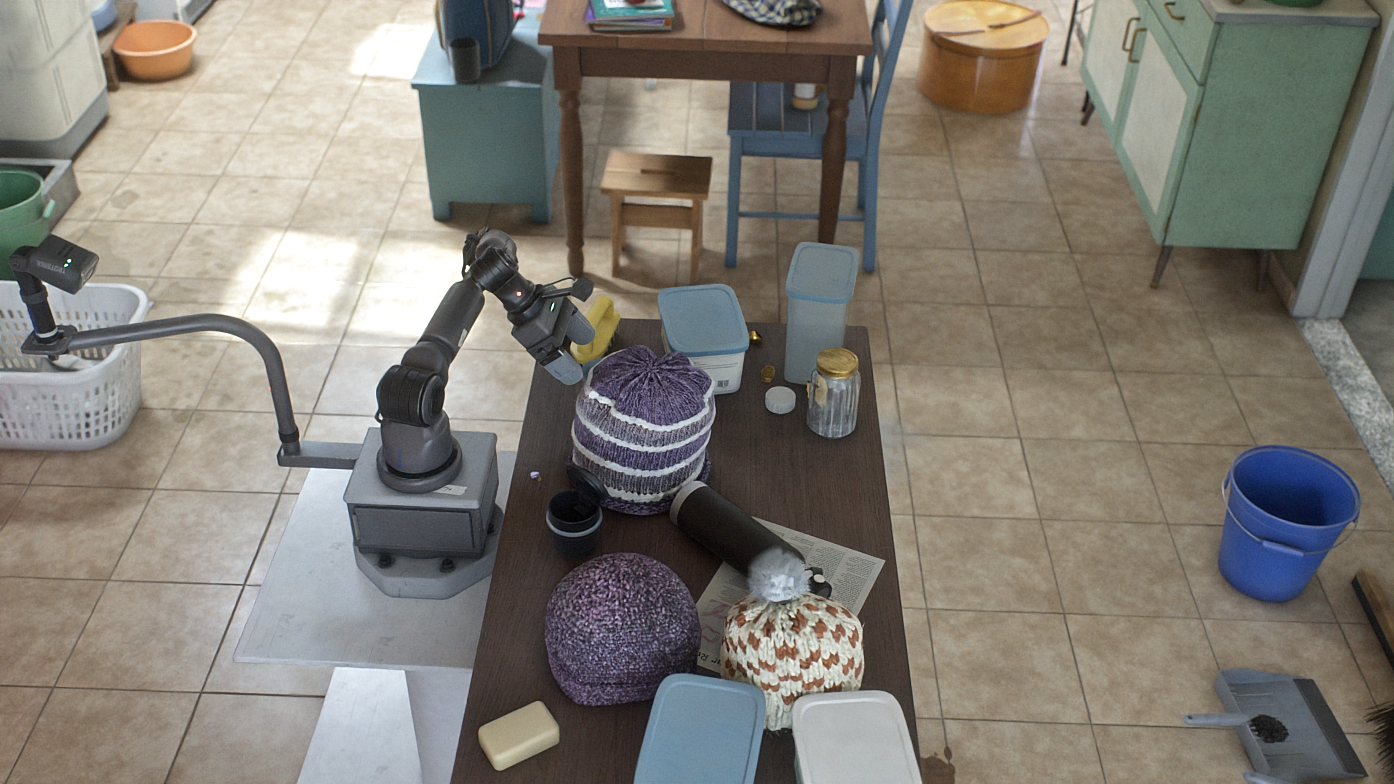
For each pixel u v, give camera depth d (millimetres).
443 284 3914
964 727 2709
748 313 3834
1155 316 3868
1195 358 3713
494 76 3944
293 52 5126
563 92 3596
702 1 3621
